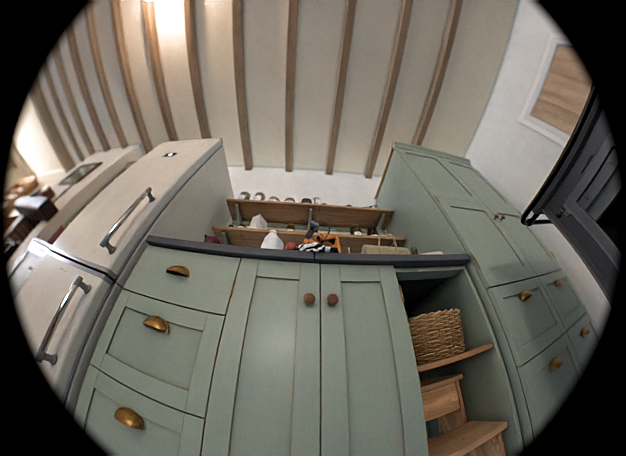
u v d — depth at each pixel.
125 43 0.954
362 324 0.472
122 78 1.165
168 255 0.558
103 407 0.168
